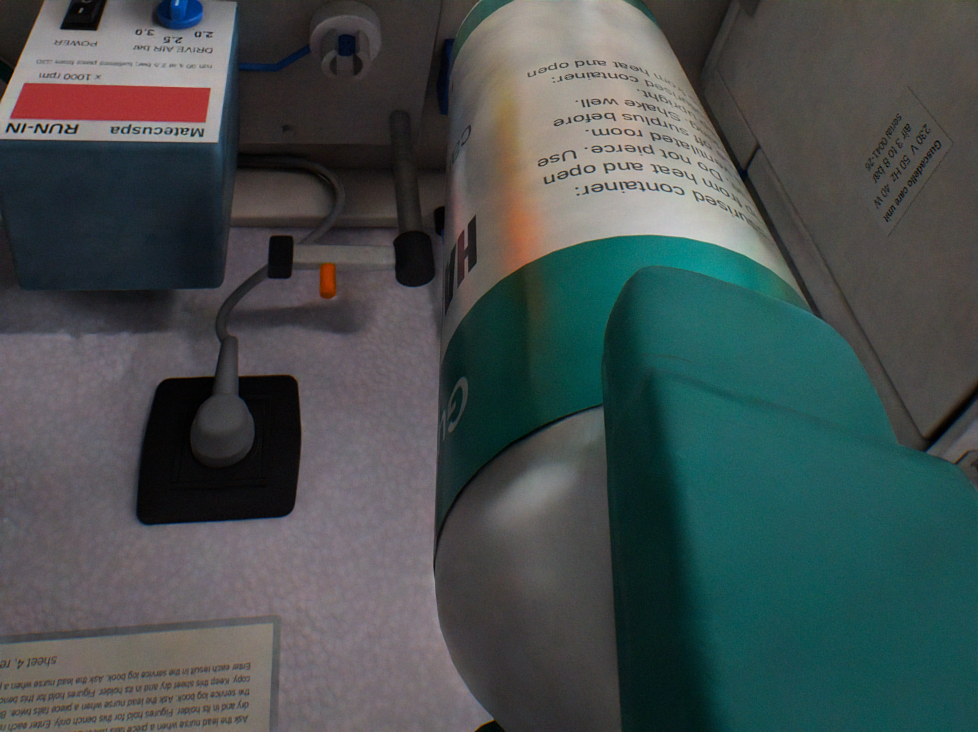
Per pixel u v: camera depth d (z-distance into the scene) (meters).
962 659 0.056
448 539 0.110
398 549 0.482
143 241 0.493
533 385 0.113
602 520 0.097
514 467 0.105
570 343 0.116
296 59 0.580
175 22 0.521
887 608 0.059
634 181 0.146
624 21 0.216
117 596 0.446
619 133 0.160
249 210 0.636
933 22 0.417
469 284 0.144
